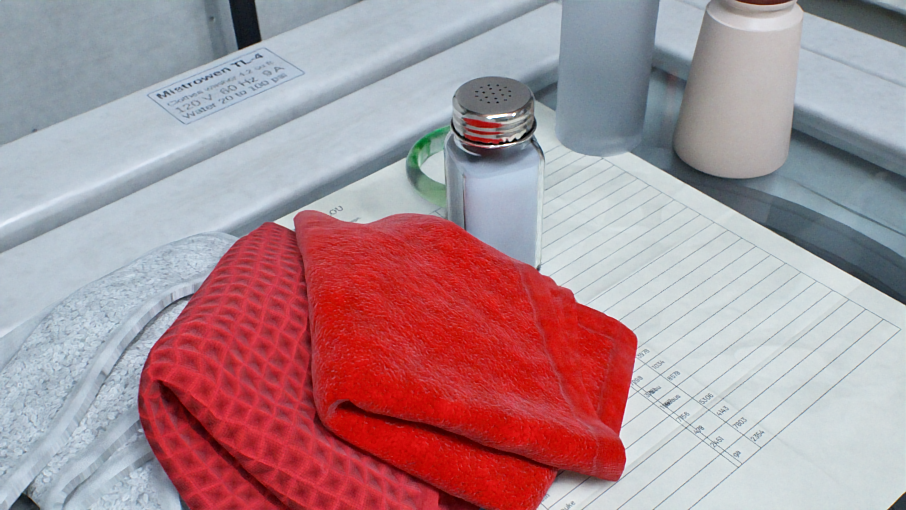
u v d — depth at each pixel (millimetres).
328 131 539
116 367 342
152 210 488
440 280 380
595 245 463
